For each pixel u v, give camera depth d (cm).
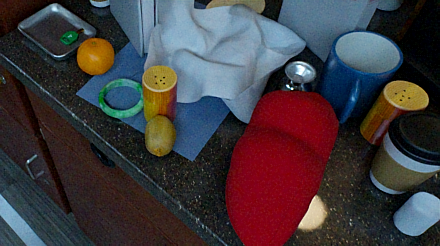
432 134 47.8
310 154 45.7
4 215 152.3
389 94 54.3
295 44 69.3
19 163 145.9
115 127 62.7
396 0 73.9
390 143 49.3
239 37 68.8
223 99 60.5
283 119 48.3
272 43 70.6
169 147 56.6
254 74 67.0
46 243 145.6
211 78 61.7
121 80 66.5
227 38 70.6
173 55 71.0
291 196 44.1
